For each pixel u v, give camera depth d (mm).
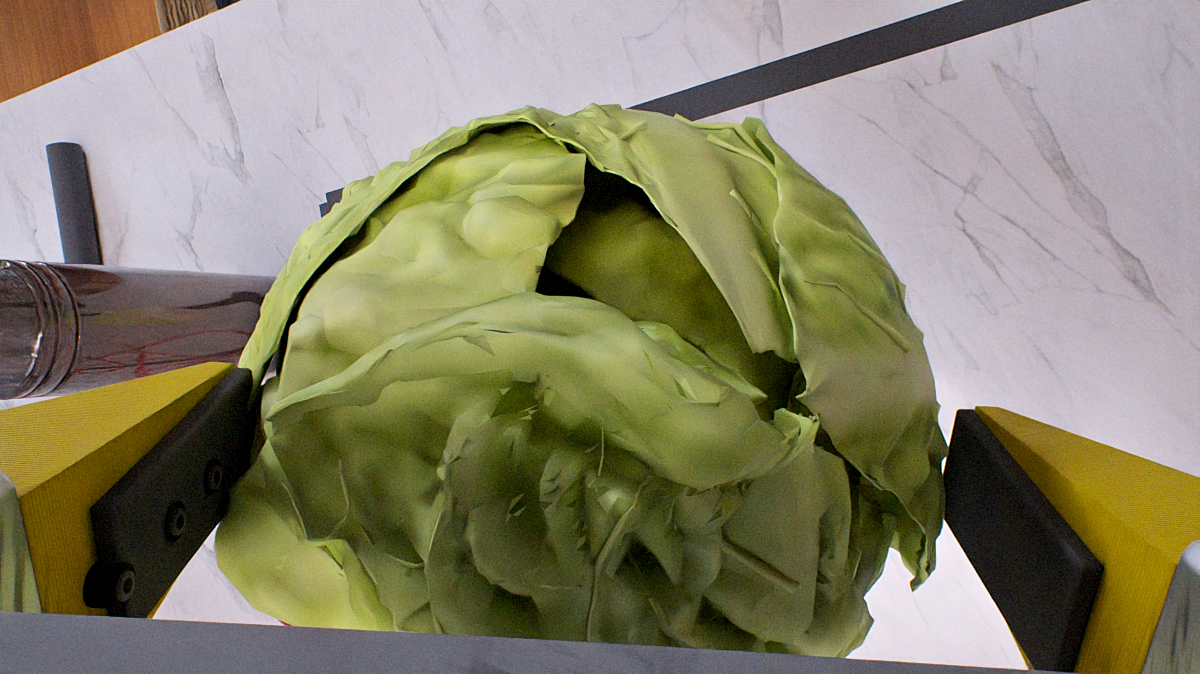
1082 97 467
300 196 669
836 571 76
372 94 640
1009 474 84
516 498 74
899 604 510
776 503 67
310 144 663
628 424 65
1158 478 79
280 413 79
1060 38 470
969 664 497
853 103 511
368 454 76
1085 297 469
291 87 668
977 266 489
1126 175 460
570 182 81
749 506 68
